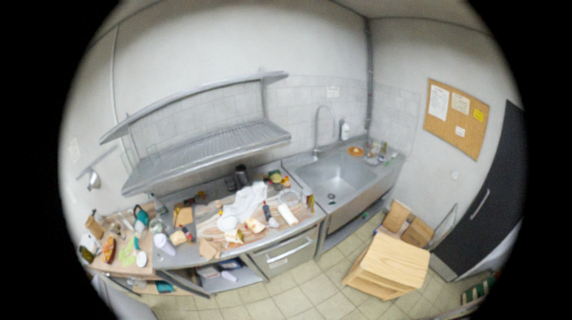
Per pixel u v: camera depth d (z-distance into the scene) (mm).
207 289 768
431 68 668
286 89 1018
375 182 1025
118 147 446
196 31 483
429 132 972
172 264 433
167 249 447
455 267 396
